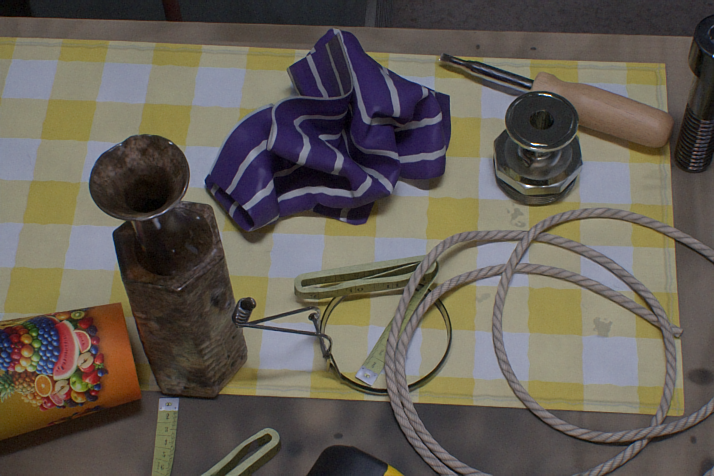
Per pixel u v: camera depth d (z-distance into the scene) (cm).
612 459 96.6
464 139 111.3
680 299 103.5
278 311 104.0
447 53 115.9
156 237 87.1
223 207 108.8
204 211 91.2
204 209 91.3
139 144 85.5
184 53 116.7
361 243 106.7
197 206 91.4
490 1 233.9
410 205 108.3
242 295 104.8
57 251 107.3
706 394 99.6
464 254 105.9
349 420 99.4
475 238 105.1
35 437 99.6
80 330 95.9
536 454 97.7
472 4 233.7
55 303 105.0
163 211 82.8
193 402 100.6
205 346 94.6
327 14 152.6
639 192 108.2
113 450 98.9
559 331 102.4
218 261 89.4
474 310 103.5
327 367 100.5
